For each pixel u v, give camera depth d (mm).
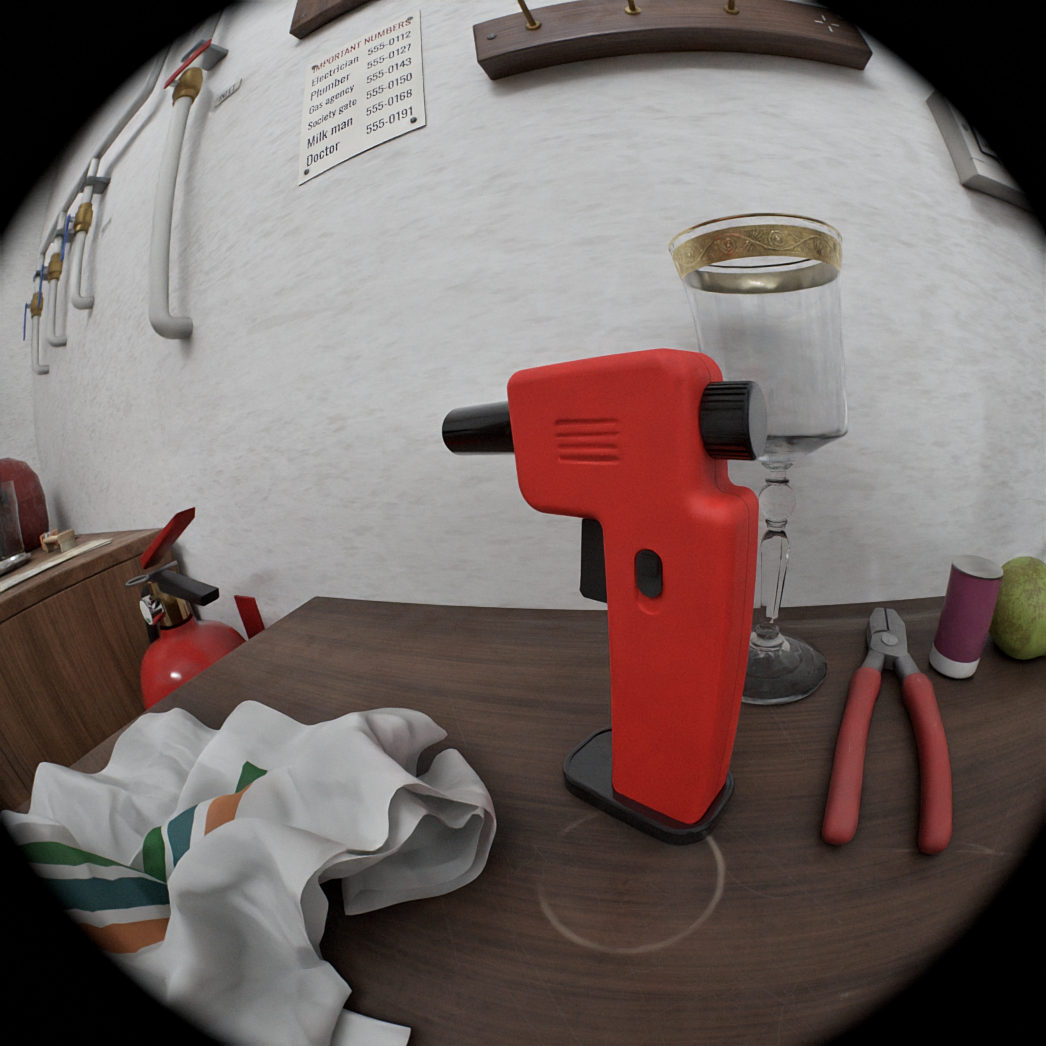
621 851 124
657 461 100
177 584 309
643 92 188
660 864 116
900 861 80
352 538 358
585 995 73
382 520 343
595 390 107
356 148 250
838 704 167
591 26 153
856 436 223
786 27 111
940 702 140
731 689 112
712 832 124
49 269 382
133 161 319
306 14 182
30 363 596
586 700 213
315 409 332
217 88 252
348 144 250
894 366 201
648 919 96
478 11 181
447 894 113
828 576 254
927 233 159
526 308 263
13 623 218
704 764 114
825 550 250
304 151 261
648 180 213
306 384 328
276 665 269
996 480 189
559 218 237
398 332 292
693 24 134
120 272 377
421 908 107
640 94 189
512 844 133
